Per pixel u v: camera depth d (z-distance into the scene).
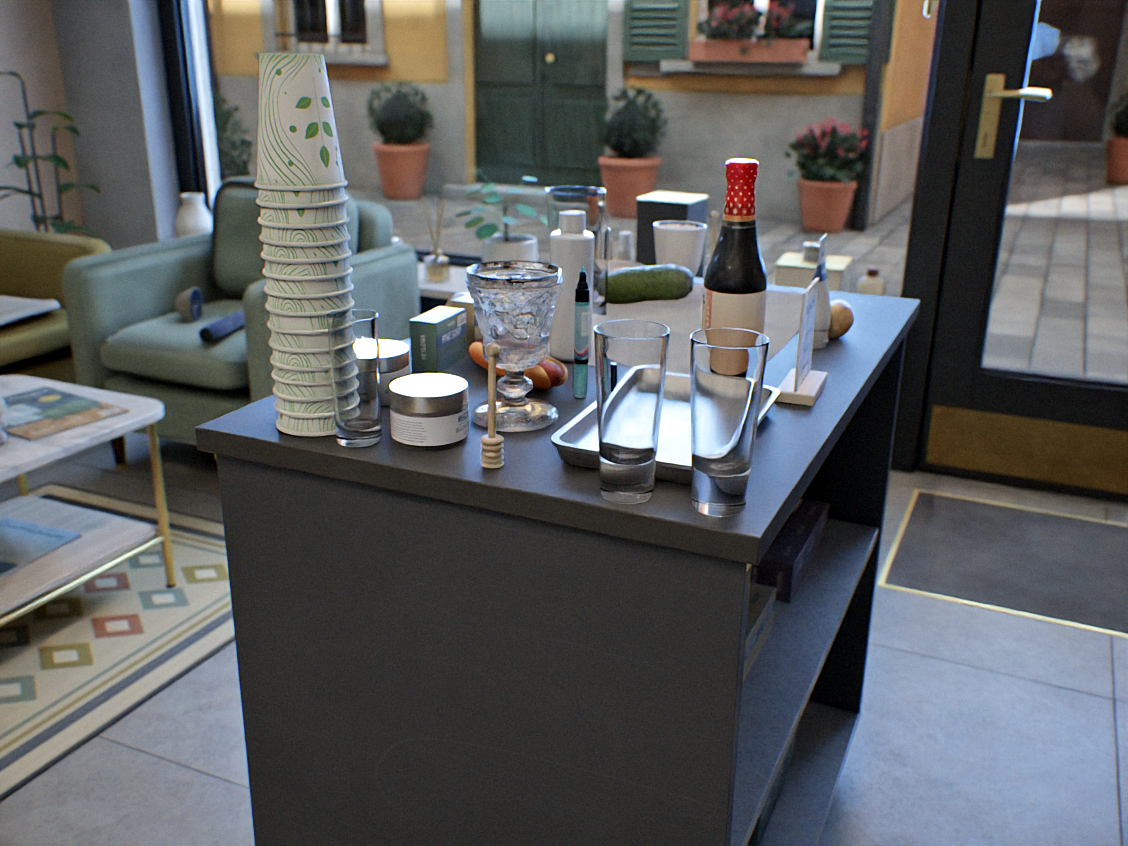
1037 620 2.287
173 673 2.042
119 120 3.737
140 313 2.947
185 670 2.051
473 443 0.982
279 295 0.949
